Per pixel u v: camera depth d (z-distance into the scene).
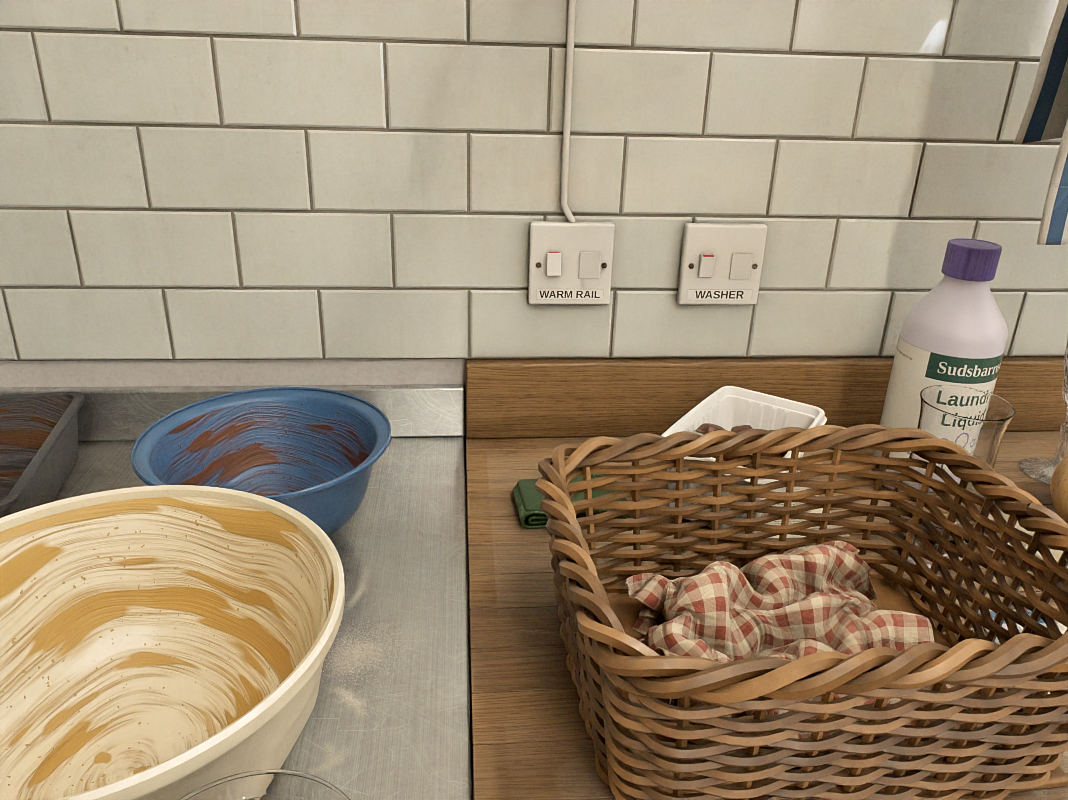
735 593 0.593
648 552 0.647
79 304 0.829
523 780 0.499
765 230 0.845
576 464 0.599
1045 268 0.903
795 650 0.543
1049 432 0.974
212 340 0.856
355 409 0.764
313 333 0.862
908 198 0.857
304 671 0.398
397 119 0.783
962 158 0.845
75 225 0.797
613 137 0.808
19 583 0.513
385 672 0.579
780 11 0.774
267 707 0.376
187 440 0.734
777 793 0.454
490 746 0.522
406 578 0.679
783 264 0.875
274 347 0.864
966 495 0.607
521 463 0.867
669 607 0.574
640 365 0.896
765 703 0.406
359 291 0.848
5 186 0.778
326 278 0.840
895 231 0.871
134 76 0.749
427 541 0.730
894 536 0.666
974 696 0.437
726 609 0.562
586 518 0.625
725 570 0.583
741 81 0.797
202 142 0.777
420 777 0.499
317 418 0.785
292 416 0.787
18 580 0.513
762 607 0.589
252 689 0.526
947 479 0.626
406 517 0.764
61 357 0.849
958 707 0.437
